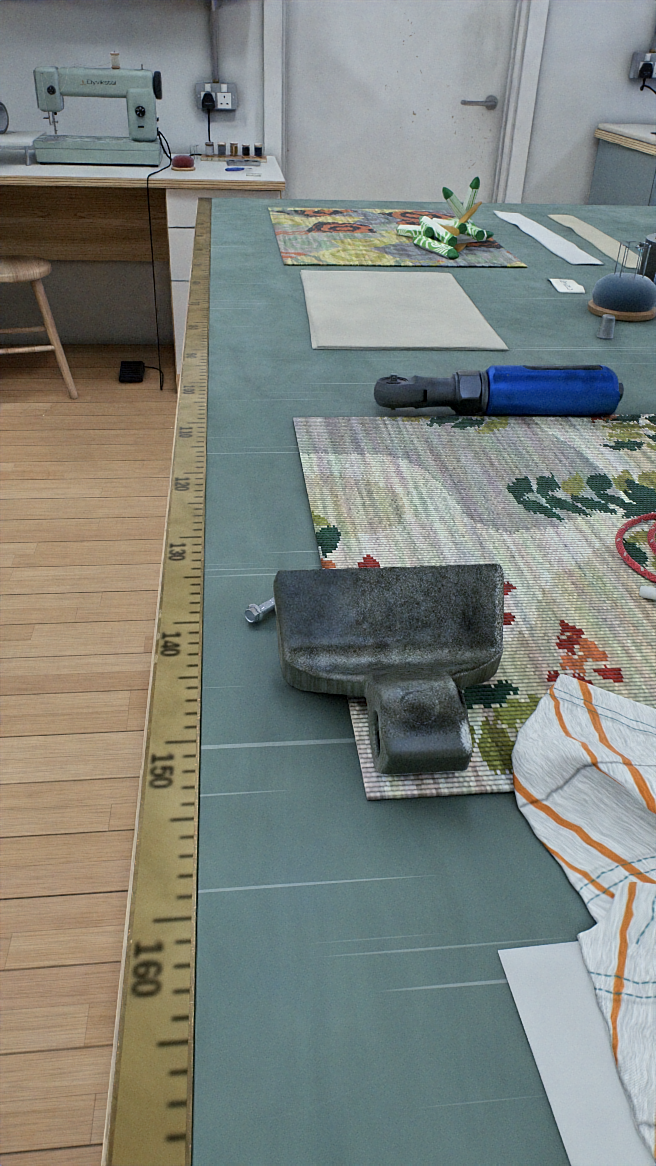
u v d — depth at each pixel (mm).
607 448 737
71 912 1385
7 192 3366
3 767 1645
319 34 3336
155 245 3528
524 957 331
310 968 325
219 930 337
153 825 379
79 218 3443
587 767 395
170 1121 278
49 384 3346
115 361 3594
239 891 352
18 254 3489
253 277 1195
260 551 579
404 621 458
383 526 608
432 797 399
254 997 314
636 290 1061
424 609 459
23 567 2239
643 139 3123
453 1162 271
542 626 512
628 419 794
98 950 1331
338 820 385
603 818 389
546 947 335
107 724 1755
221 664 476
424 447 725
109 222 3463
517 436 752
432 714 389
